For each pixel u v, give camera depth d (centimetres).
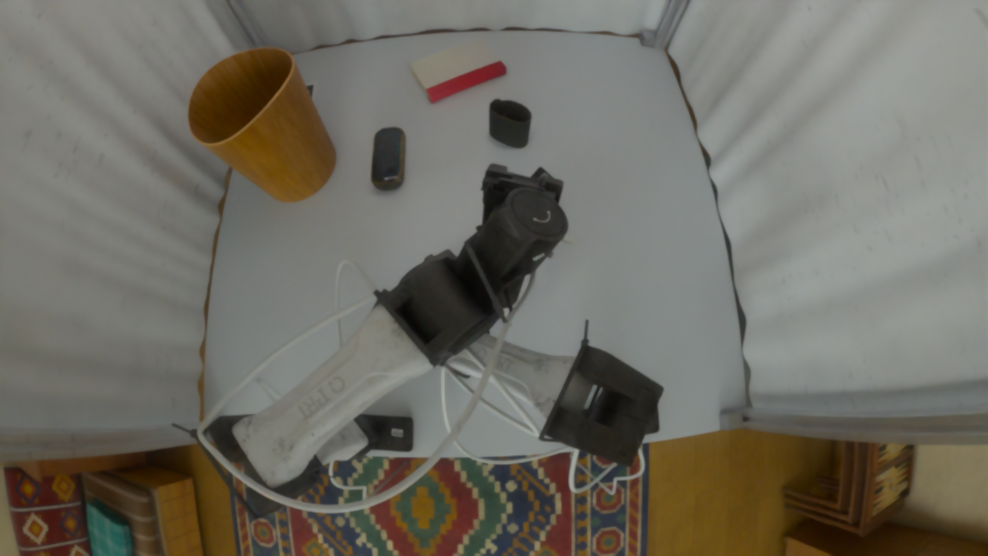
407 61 92.8
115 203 48.1
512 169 83.7
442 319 30.0
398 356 29.2
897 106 27.6
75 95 33.8
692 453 140.3
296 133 64.2
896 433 27.6
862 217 38.8
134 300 53.7
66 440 30.2
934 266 25.9
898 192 30.9
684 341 73.8
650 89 90.0
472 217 81.0
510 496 138.0
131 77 46.8
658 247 78.9
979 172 15.8
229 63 59.6
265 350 74.5
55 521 71.3
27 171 26.9
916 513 68.0
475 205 81.7
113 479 100.6
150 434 49.7
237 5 69.8
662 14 84.0
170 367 62.6
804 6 39.1
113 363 47.1
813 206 50.6
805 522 126.7
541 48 93.5
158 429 52.1
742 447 139.6
